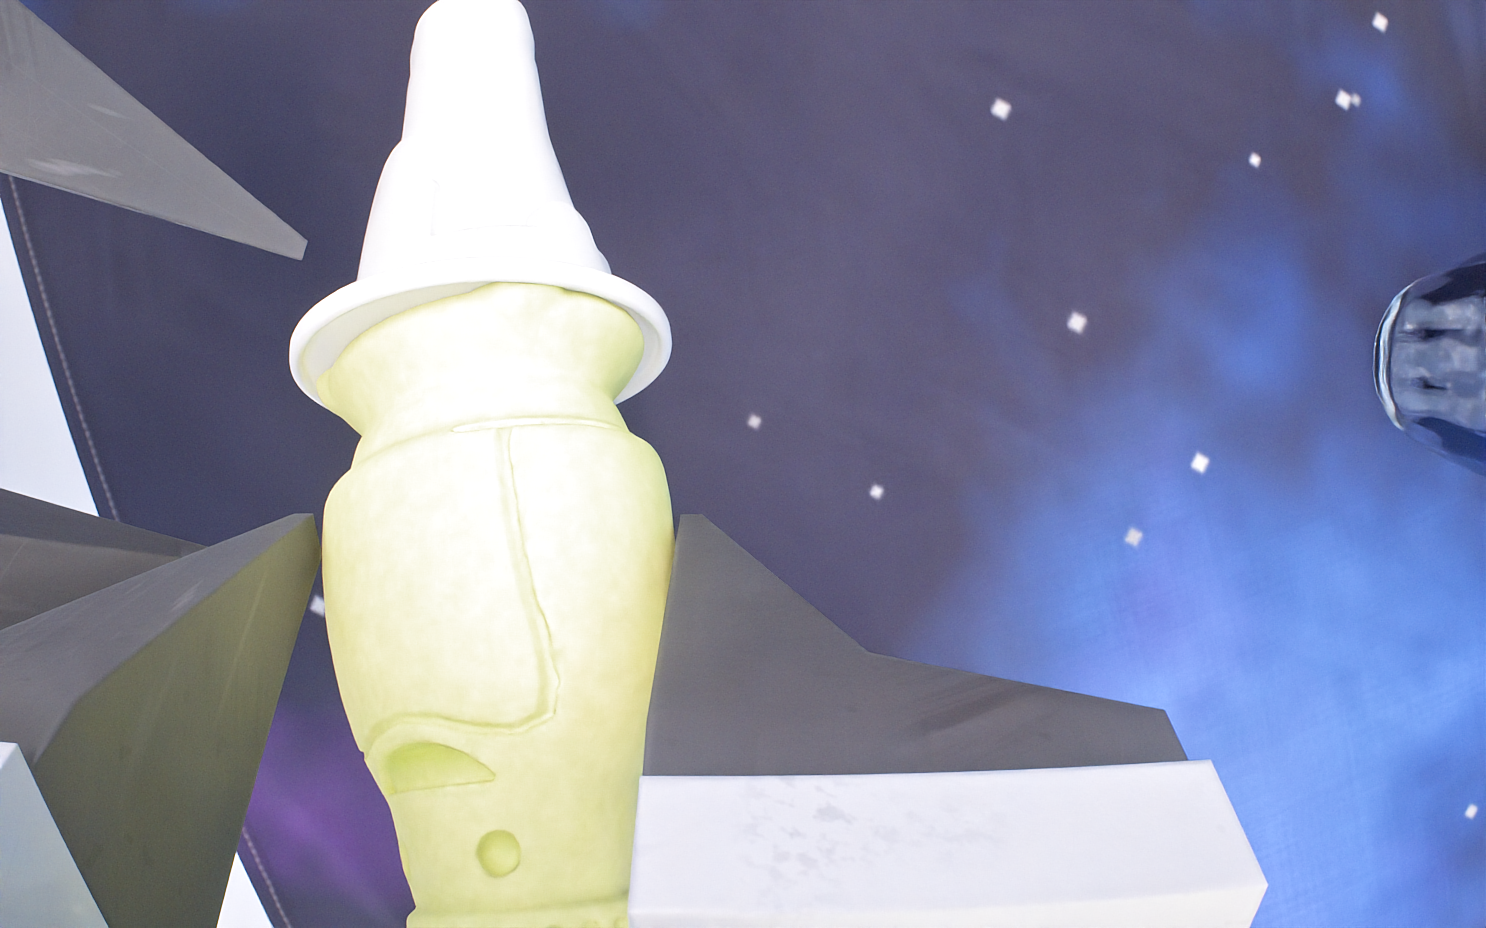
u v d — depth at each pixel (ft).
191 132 0.927
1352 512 1.005
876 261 0.963
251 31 0.919
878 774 0.227
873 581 0.994
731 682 0.275
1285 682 1.021
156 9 0.912
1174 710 1.019
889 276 0.965
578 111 0.940
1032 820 0.214
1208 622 1.011
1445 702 1.033
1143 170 0.962
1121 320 0.976
